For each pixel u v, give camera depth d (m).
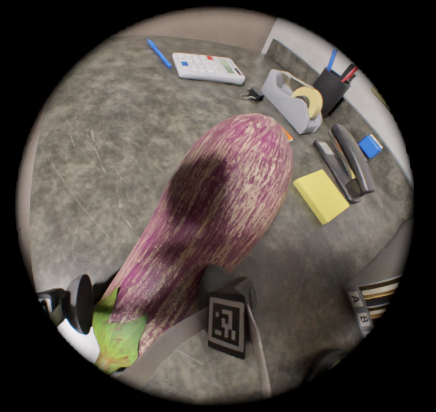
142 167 0.202
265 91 0.371
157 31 0.431
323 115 0.406
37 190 0.154
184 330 0.062
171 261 0.106
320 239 0.228
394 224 0.308
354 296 0.189
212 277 0.095
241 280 0.092
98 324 0.089
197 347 0.136
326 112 0.398
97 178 0.180
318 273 0.203
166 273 0.103
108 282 0.140
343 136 0.280
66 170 0.173
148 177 0.198
